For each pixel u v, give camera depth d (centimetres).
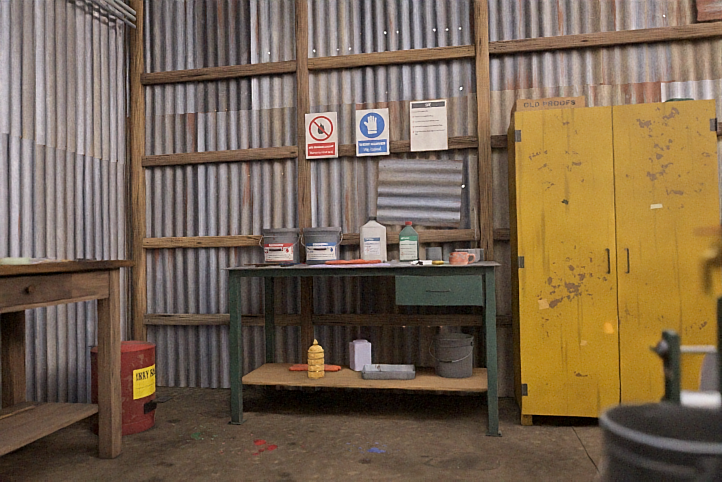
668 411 91.6
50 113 291.1
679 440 90.7
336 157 329.0
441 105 316.2
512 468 213.2
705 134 247.2
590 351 255.1
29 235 275.3
